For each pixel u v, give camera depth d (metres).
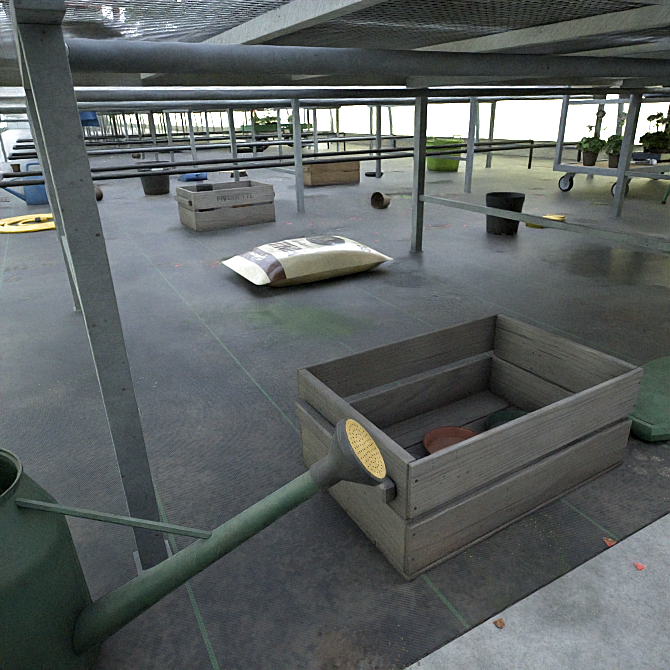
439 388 1.123
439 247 2.526
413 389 1.082
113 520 0.546
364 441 0.515
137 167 3.789
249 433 1.095
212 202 2.986
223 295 1.935
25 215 3.662
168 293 1.972
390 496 0.704
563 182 4.037
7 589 0.518
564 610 0.693
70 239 0.574
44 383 1.324
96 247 0.589
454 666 0.627
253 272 1.979
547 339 1.034
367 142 10.341
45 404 1.227
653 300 1.774
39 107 0.521
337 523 0.849
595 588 0.723
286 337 1.558
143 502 0.727
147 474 0.716
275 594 0.727
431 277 2.078
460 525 0.760
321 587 0.736
